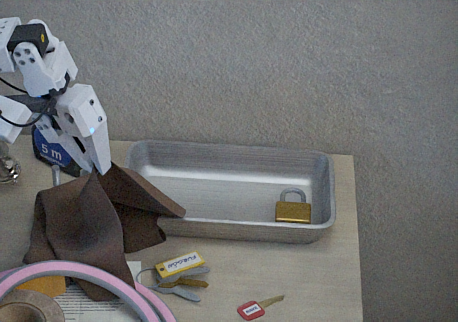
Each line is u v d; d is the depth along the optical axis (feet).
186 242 3.791
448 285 4.739
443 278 4.713
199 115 4.208
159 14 3.923
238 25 3.936
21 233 3.789
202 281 3.590
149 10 3.914
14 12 3.946
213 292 3.595
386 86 4.074
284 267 3.708
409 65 4.008
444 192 4.395
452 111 4.132
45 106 3.184
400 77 4.044
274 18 3.909
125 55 4.046
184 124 4.240
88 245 3.643
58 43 3.285
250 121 4.214
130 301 3.440
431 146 4.246
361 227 4.541
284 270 3.696
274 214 3.913
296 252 3.772
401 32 3.917
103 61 4.068
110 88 4.147
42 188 3.996
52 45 3.245
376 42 3.951
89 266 3.454
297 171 4.063
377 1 3.840
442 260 4.643
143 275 3.647
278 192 4.015
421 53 3.971
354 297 3.602
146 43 4.006
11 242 3.749
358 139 4.243
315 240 3.772
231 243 3.796
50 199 3.759
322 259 3.748
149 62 4.061
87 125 3.244
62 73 3.231
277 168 4.060
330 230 3.873
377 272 4.708
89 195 3.458
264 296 3.590
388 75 4.042
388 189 4.400
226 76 4.084
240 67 4.054
